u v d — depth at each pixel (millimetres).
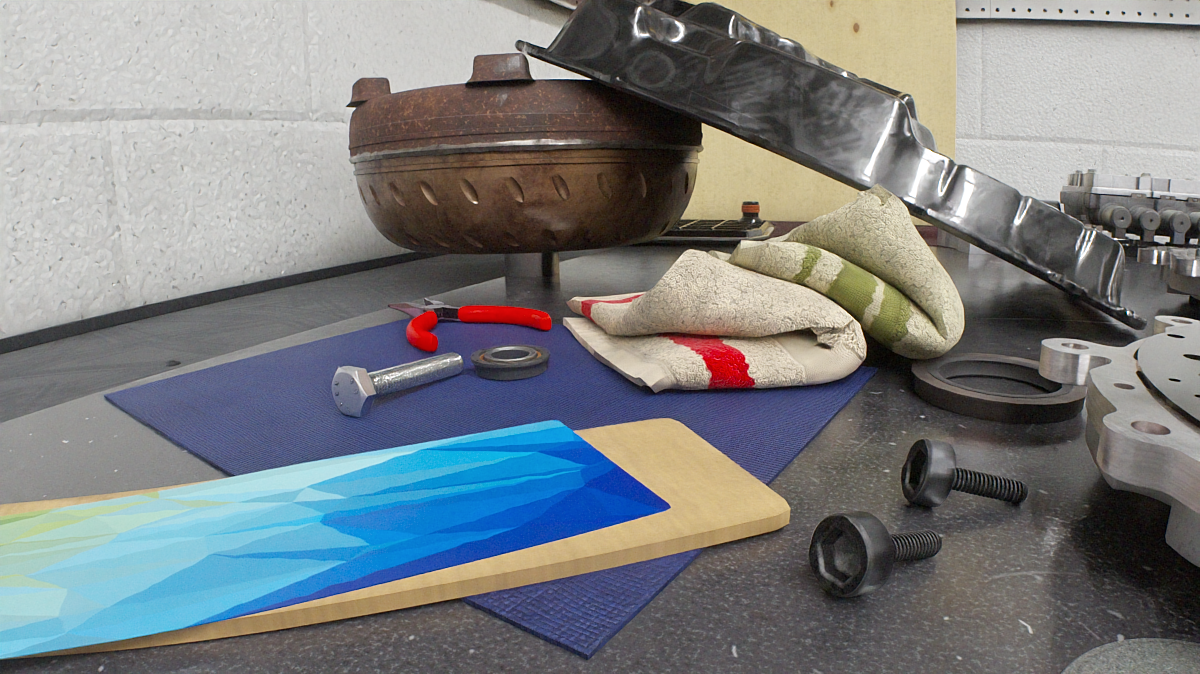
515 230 453
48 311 401
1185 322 220
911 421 224
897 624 121
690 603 132
